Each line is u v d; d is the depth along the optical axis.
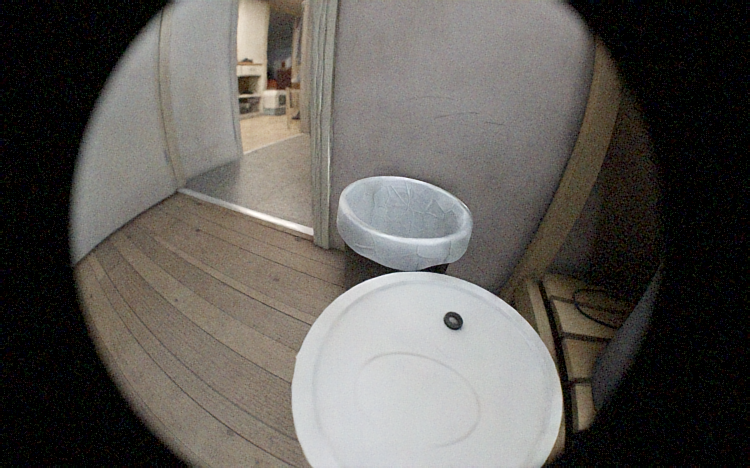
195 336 0.424
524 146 0.419
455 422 0.152
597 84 0.250
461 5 0.314
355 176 0.595
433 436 0.143
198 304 0.498
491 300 0.271
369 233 0.340
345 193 0.432
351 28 0.404
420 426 0.151
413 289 0.285
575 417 0.195
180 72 0.822
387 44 0.405
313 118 0.537
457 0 0.310
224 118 1.238
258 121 2.832
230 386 0.354
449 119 0.449
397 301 0.267
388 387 0.180
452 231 0.439
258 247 0.718
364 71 0.450
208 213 0.852
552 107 0.355
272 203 0.968
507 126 0.412
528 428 0.136
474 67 0.376
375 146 0.535
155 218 0.775
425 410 0.163
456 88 0.411
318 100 0.504
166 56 0.655
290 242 0.759
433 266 0.374
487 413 0.157
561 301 0.402
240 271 0.619
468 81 0.395
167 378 0.320
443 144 0.481
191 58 0.842
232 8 0.888
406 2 0.343
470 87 0.400
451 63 0.387
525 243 0.526
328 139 0.547
